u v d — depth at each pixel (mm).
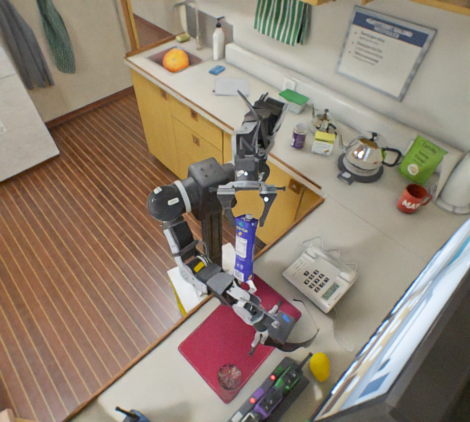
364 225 1228
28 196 2522
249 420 721
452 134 1335
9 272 2101
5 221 2366
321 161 1455
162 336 954
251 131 715
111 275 2087
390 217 1253
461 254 389
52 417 1596
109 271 2105
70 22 2673
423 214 1262
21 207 2451
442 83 1262
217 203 979
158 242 2248
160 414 841
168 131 2216
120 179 2636
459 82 1219
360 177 1358
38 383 1691
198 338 961
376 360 361
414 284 576
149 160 2780
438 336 253
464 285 284
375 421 248
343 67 1524
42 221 2365
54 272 2100
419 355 247
